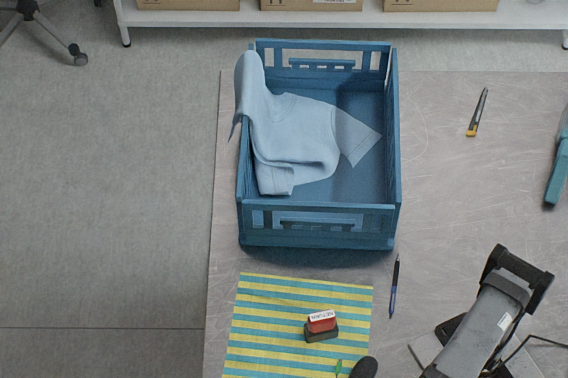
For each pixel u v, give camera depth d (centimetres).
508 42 328.1
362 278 171.1
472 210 179.1
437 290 169.7
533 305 122.8
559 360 162.4
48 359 262.6
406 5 313.7
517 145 187.6
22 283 275.7
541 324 166.1
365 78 190.2
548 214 178.7
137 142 303.9
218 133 189.1
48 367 261.3
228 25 316.0
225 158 185.7
